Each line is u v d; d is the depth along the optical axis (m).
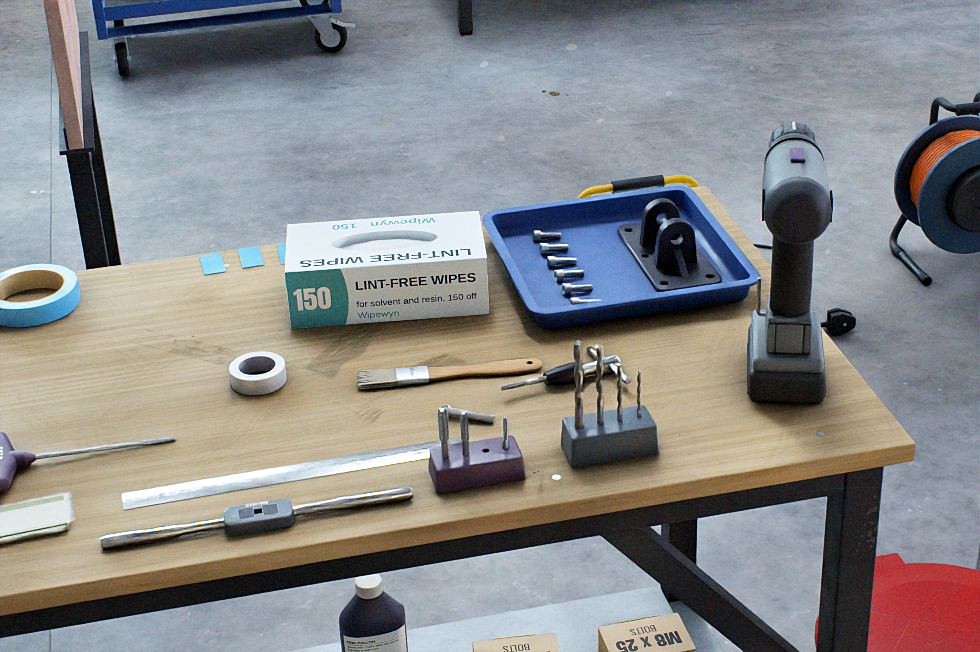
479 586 2.851
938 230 3.697
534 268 1.912
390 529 1.500
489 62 4.991
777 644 1.702
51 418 1.684
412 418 1.657
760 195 4.129
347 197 4.215
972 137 3.683
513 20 5.302
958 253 3.739
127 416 1.681
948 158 3.614
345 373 1.736
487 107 4.689
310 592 2.855
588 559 2.903
